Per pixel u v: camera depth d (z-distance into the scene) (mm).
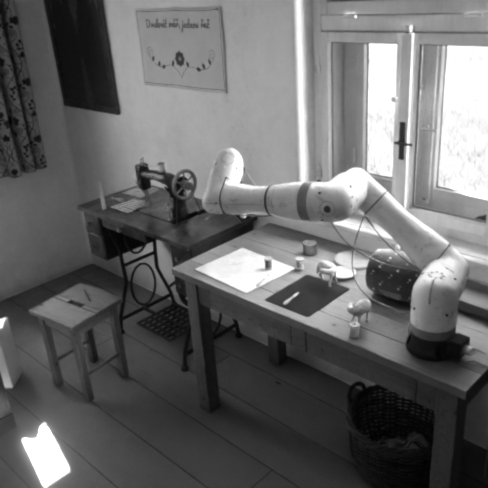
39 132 3723
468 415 2482
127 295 3903
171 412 2817
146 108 3297
